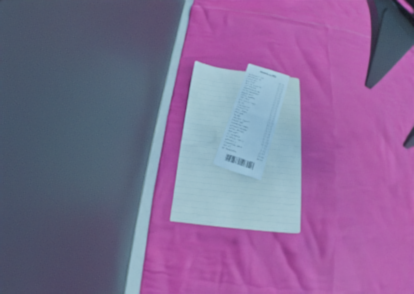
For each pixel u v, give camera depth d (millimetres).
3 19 94
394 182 383
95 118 205
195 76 427
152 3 302
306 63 454
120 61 238
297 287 331
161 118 410
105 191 241
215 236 352
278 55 457
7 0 93
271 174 383
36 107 131
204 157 389
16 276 119
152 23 316
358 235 355
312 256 345
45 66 133
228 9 486
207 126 406
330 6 509
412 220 363
